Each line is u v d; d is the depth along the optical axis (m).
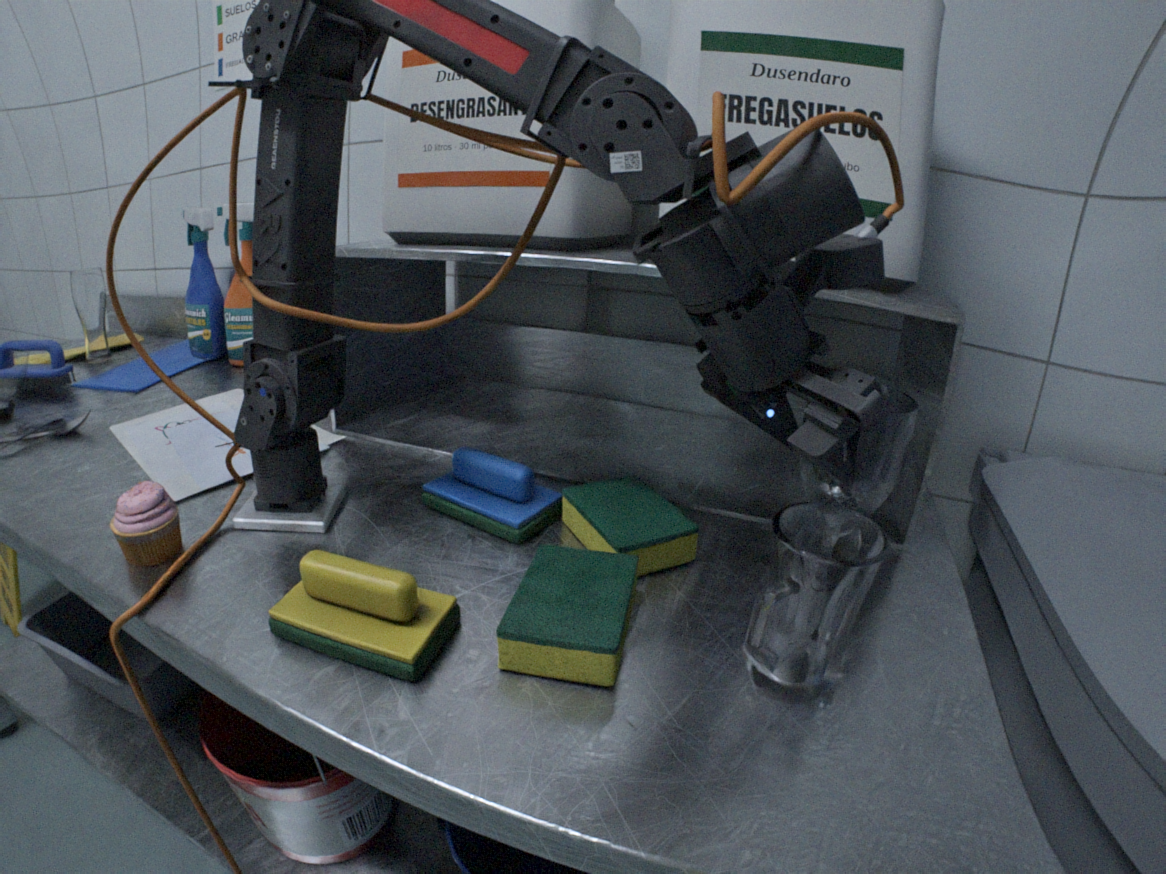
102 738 0.848
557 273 0.783
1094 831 0.272
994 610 0.477
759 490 0.566
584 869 0.248
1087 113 0.484
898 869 0.210
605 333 0.788
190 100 0.907
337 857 0.715
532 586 0.372
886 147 0.298
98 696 0.932
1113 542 0.344
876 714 0.305
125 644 1.076
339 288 0.624
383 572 0.344
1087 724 0.271
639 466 0.607
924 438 0.466
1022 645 0.371
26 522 0.427
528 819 0.248
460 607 0.396
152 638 0.344
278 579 0.406
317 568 0.346
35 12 0.979
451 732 0.295
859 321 0.664
